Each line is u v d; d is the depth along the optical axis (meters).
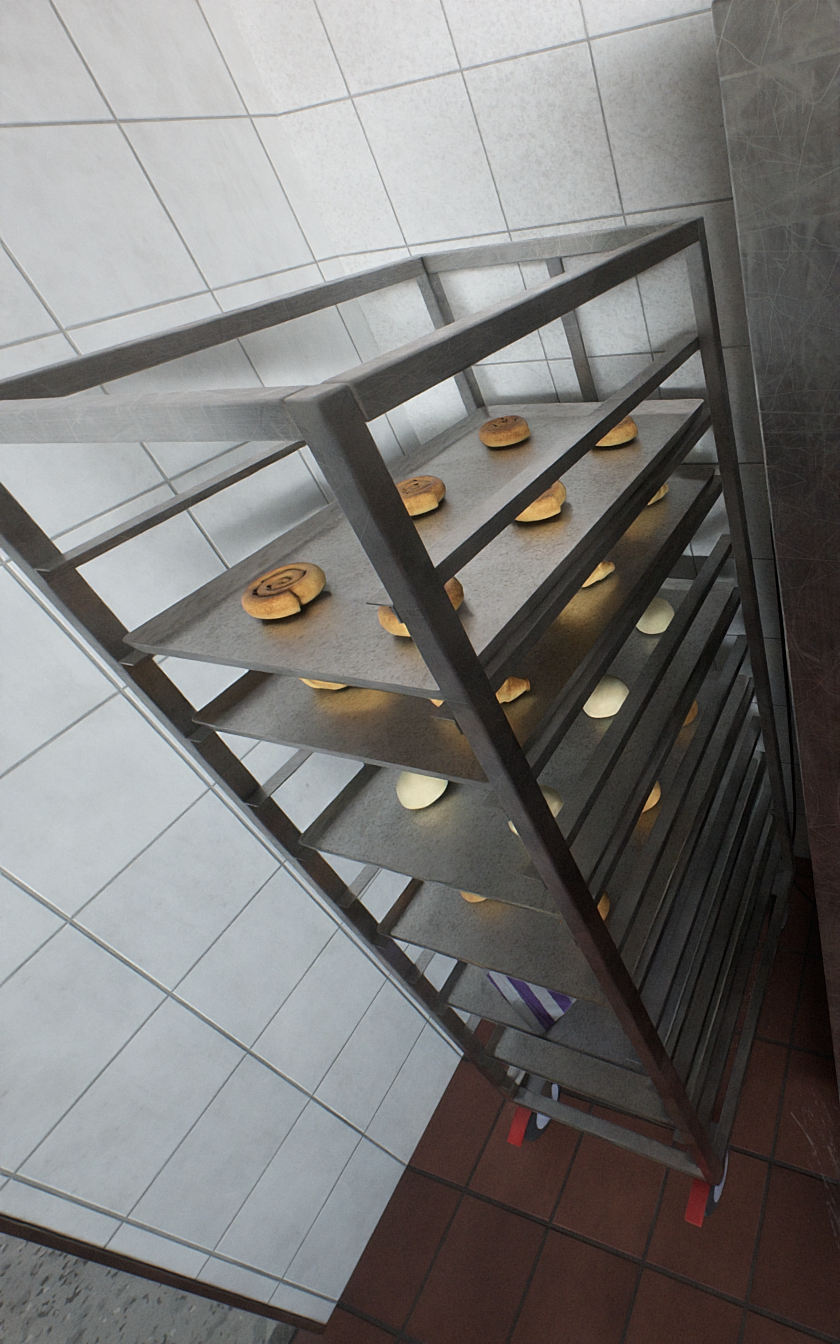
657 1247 1.209
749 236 0.195
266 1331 1.195
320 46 0.931
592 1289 1.177
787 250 0.194
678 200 0.917
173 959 0.918
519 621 0.571
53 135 0.757
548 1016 1.024
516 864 0.755
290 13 0.917
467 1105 1.439
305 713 0.692
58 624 0.781
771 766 1.378
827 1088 1.368
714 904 1.136
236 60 0.946
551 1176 1.317
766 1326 1.110
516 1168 1.335
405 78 0.924
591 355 1.094
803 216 0.188
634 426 0.881
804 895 1.693
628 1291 1.168
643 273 0.990
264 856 1.039
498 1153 1.360
